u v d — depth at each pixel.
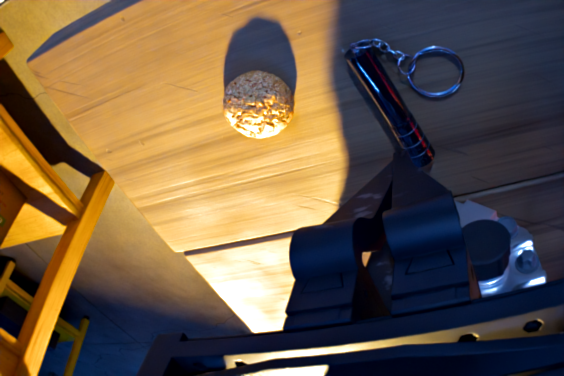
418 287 0.102
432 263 0.106
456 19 0.196
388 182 0.154
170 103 0.247
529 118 0.230
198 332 2.148
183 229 0.323
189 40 0.218
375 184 0.158
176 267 1.759
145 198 0.304
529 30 0.193
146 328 2.187
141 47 0.222
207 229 0.321
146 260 1.747
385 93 0.215
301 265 0.125
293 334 0.112
